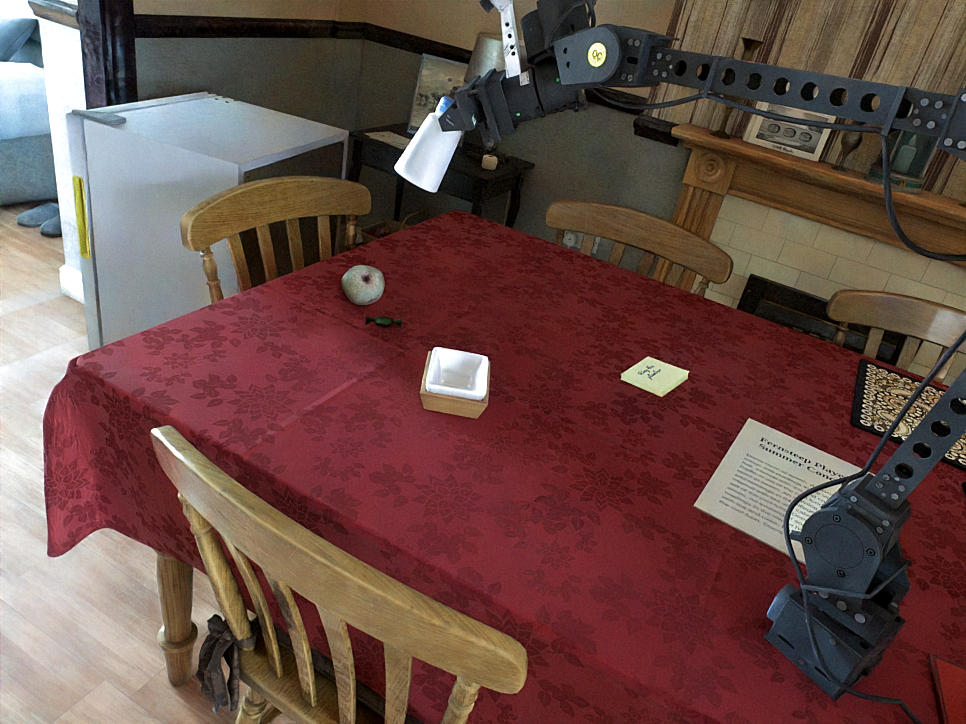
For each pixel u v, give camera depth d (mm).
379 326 1218
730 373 1314
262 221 1456
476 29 2738
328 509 825
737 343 1437
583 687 738
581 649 719
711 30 2029
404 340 1193
